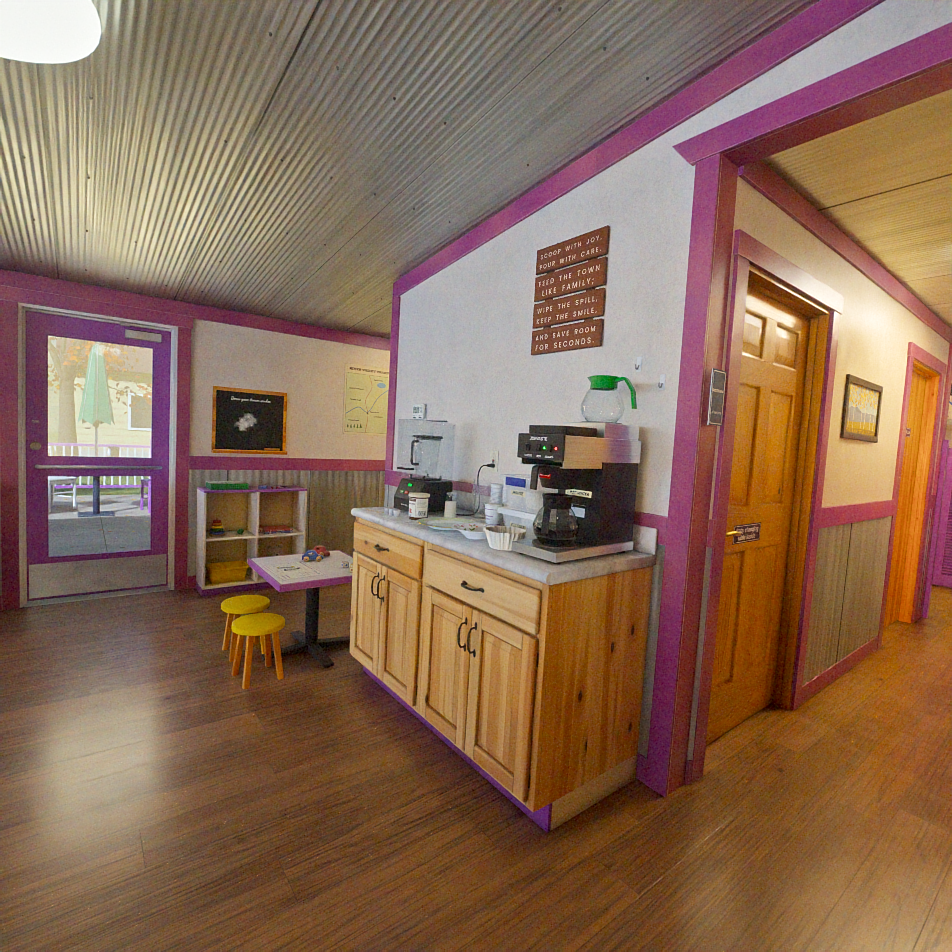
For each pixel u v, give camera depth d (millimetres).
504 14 1549
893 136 1717
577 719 1752
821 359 2508
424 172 2334
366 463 4892
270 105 1895
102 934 1274
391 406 3599
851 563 3017
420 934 1330
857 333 2760
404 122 2000
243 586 4055
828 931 1393
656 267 1968
